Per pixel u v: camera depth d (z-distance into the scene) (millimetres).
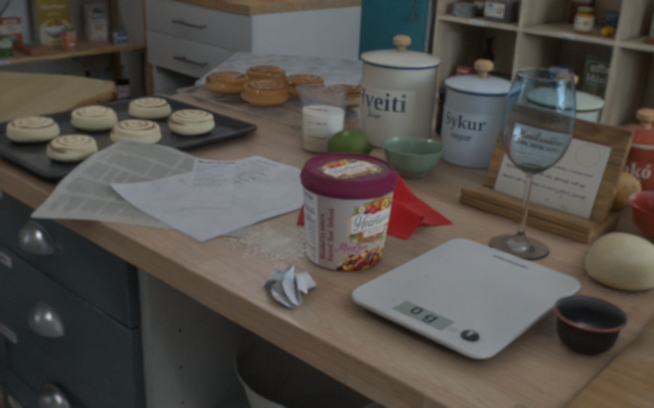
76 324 1152
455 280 815
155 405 1091
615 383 647
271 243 925
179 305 1070
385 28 3553
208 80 1558
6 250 1264
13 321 1325
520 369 692
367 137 1326
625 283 834
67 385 1237
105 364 1119
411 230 971
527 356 713
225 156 1237
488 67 1211
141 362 1072
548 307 768
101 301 1076
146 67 4318
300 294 784
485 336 710
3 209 1228
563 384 673
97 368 1142
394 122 1290
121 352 1074
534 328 762
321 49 3214
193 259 876
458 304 766
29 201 1095
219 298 827
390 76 1262
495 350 689
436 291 790
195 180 1116
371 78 1285
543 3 3182
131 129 1230
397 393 674
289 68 2144
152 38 3412
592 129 1016
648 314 800
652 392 637
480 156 1223
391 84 1267
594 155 1011
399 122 1289
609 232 1006
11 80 2309
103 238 972
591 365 703
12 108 2009
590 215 1012
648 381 652
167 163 1166
